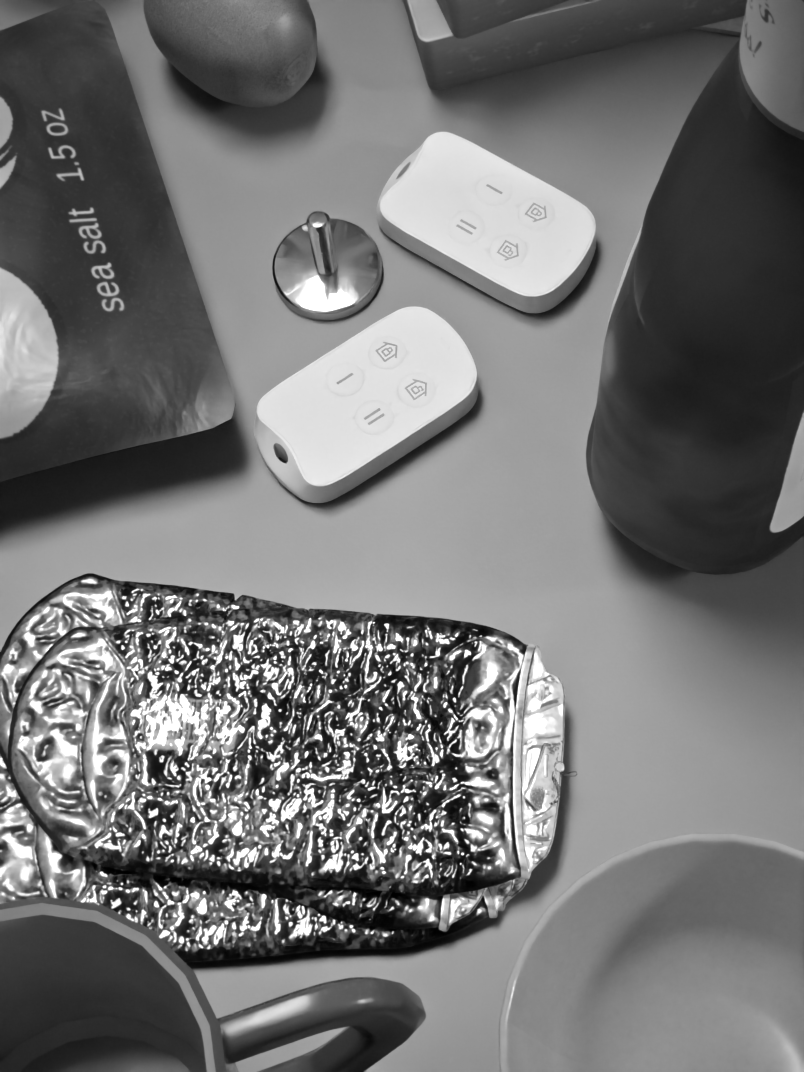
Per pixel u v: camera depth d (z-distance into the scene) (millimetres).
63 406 713
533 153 771
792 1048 662
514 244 746
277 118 780
